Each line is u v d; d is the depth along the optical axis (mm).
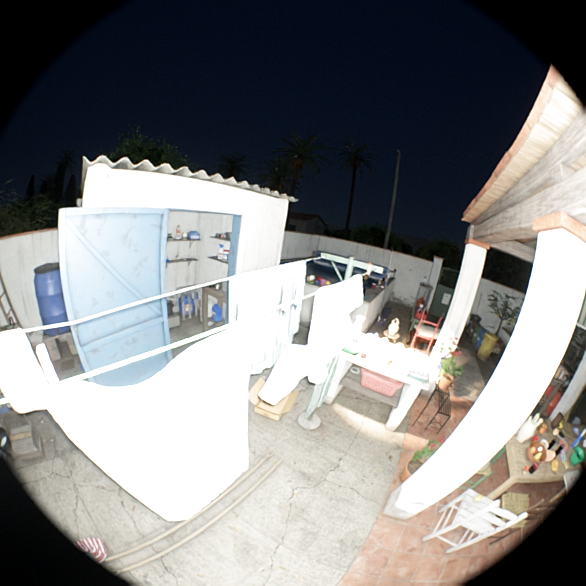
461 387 2664
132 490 206
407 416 2142
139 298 1441
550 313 404
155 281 1569
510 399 517
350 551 619
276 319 1243
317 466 1478
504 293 4652
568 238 305
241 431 543
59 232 665
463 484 1003
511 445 748
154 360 1681
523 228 740
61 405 120
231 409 456
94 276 1015
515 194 822
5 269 764
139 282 1413
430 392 2474
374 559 503
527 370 474
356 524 873
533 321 503
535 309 505
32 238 1162
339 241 7798
